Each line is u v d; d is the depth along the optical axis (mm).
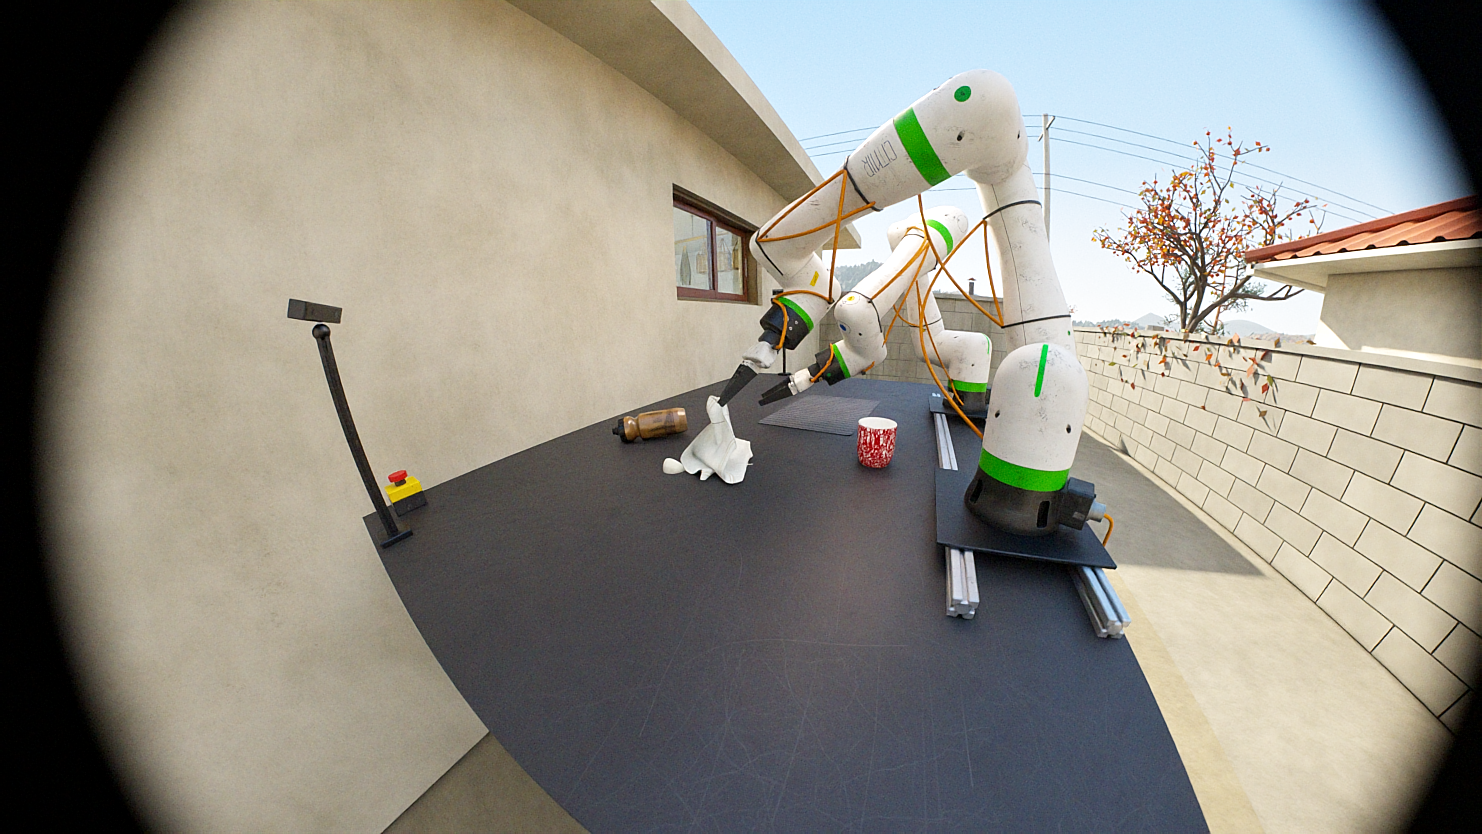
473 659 250
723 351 2048
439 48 407
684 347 1683
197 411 211
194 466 208
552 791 159
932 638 300
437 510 513
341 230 390
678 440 890
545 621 314
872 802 166
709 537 483
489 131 611
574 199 937
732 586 387
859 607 350
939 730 210
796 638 314
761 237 593
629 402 1378
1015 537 390
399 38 324
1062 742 176
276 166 241
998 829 133
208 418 228
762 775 189
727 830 152
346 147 340
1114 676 213
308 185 304
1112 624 247
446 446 710
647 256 1328
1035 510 384
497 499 569
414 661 595
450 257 634
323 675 384
